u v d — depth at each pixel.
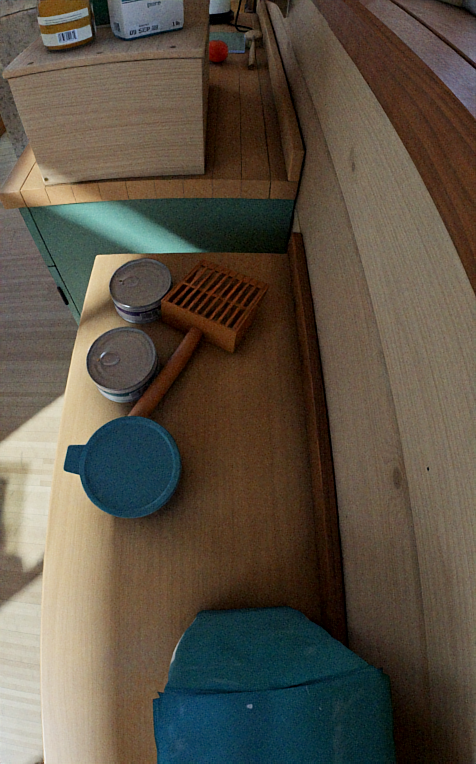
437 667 0.167
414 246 0.214
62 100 0.397
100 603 0.351
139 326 0.505
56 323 1.446
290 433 0.453
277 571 0.381
